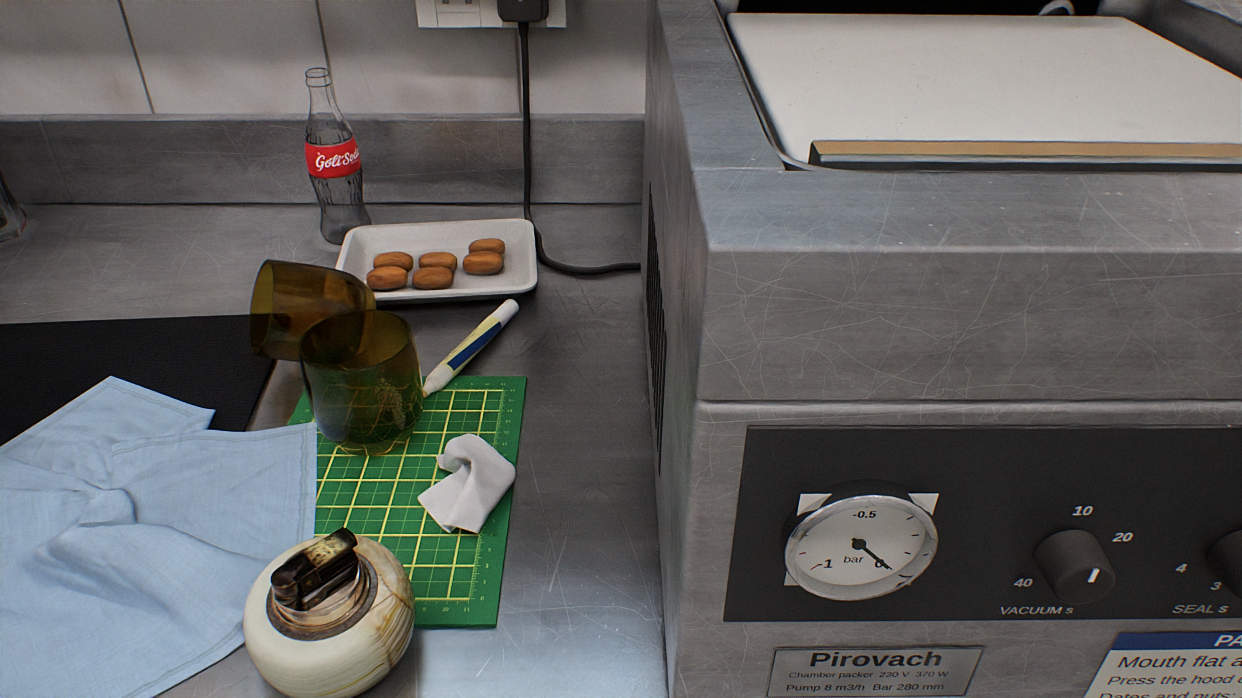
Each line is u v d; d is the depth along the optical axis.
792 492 0.337
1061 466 0.330
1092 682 0.414
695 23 0.503
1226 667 0.408
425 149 0.925
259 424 0.648
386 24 0.871
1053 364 0.304
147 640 0.488
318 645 0.435
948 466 0.330
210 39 0.878
